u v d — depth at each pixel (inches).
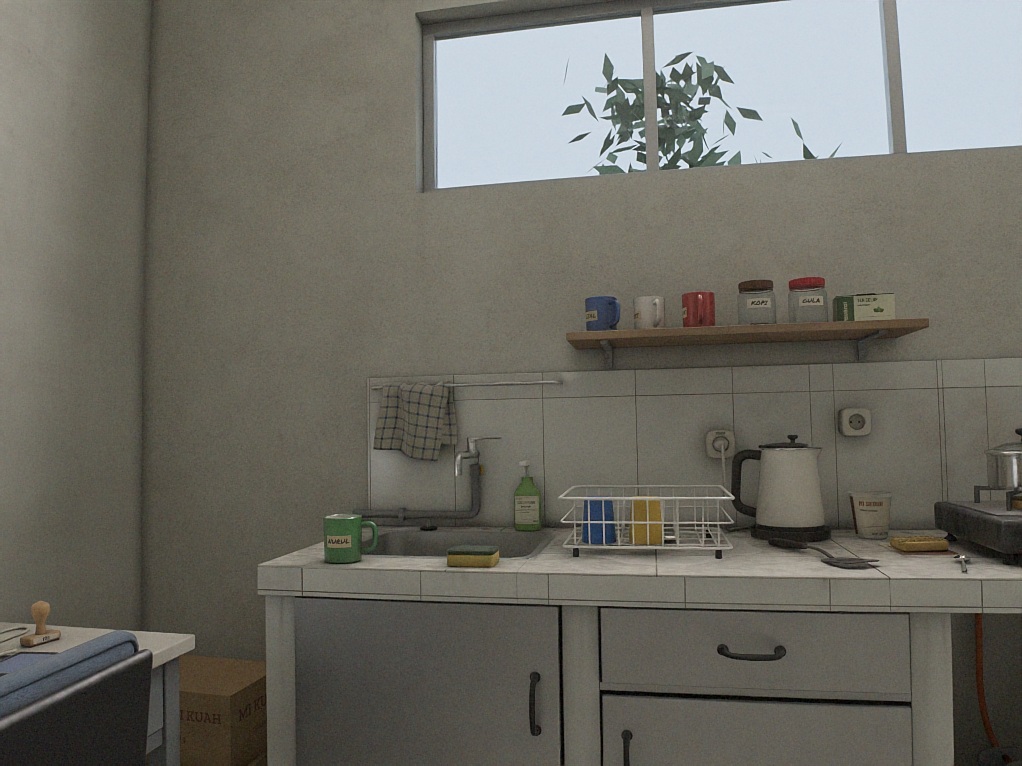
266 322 84.55
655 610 51.98
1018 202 69.54
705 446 73.91
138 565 85.71
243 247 85.66
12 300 69.20
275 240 84.88
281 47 86.10
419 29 84.45
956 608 47.68
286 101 85.58
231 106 87.00
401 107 82.66
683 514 73.99
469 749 54.06
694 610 51.48
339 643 56.48
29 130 71.43
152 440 86.73
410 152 82.15
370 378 81.34
